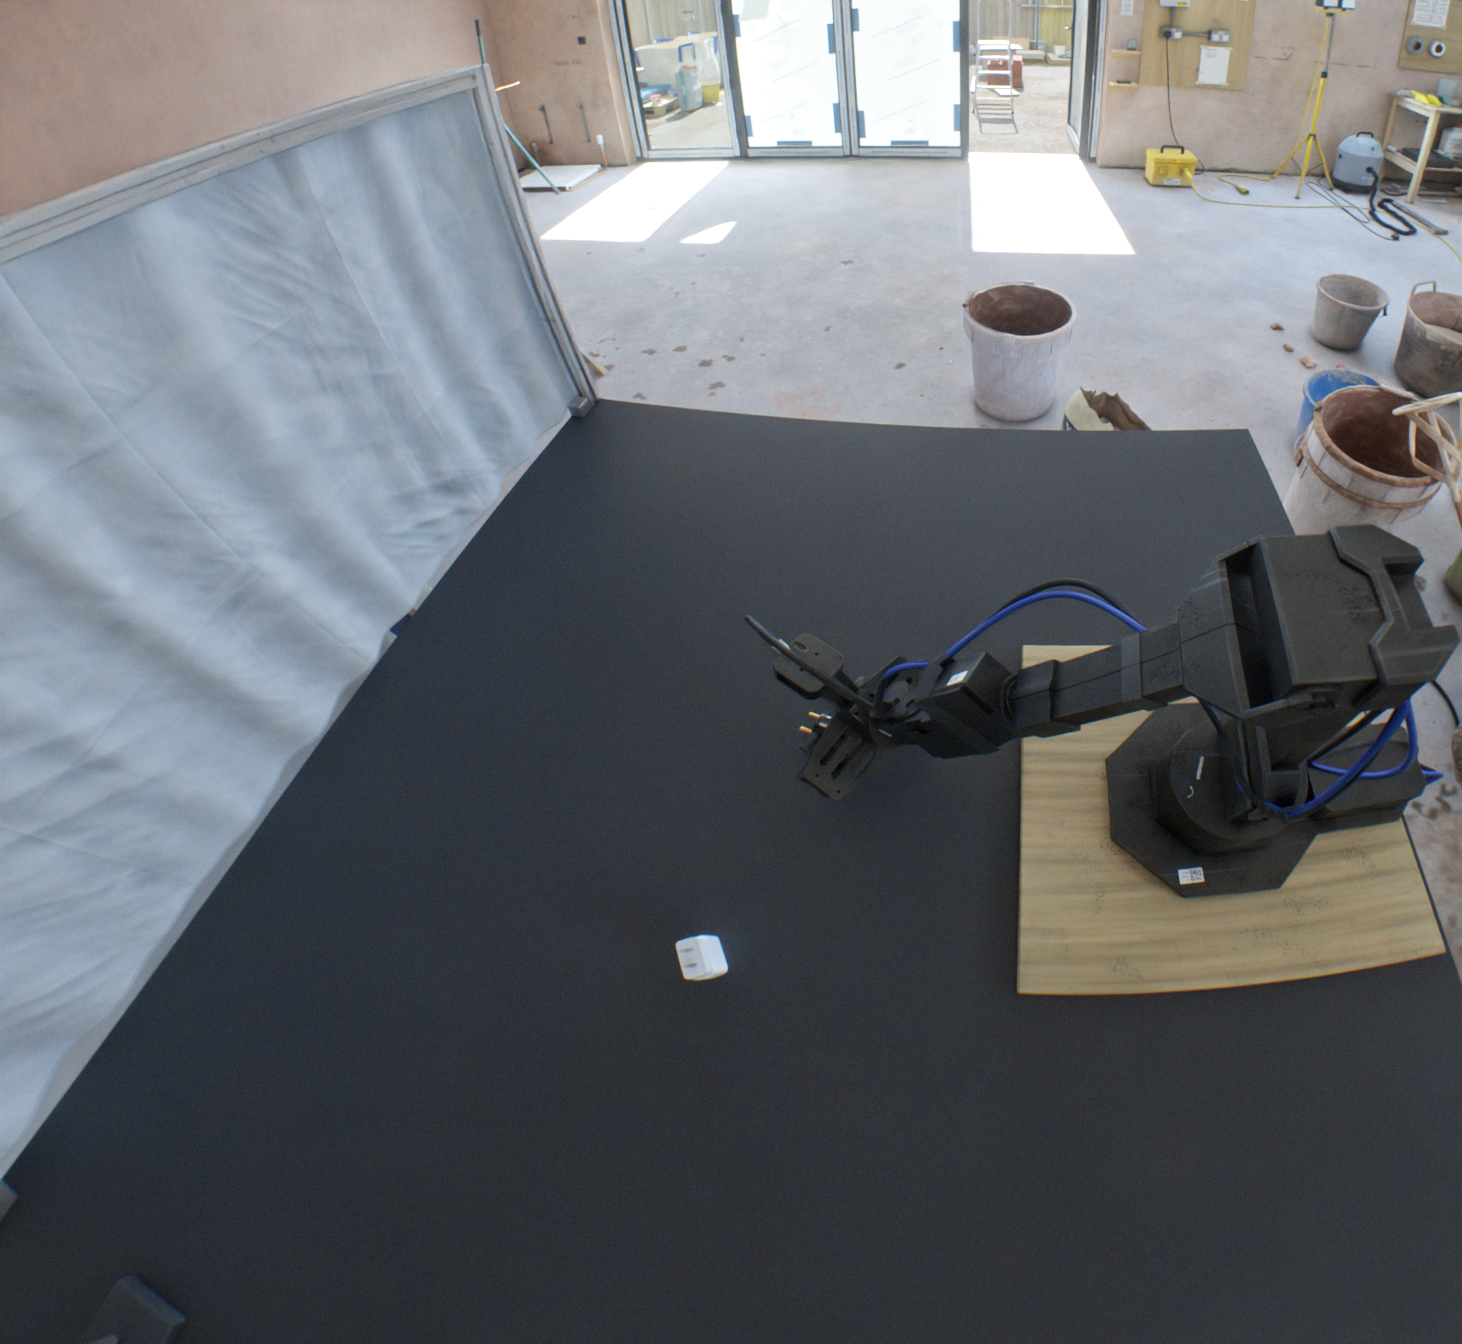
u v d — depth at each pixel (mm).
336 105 503
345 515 518
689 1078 206
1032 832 402
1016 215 3756
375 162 591
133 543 293
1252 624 264
